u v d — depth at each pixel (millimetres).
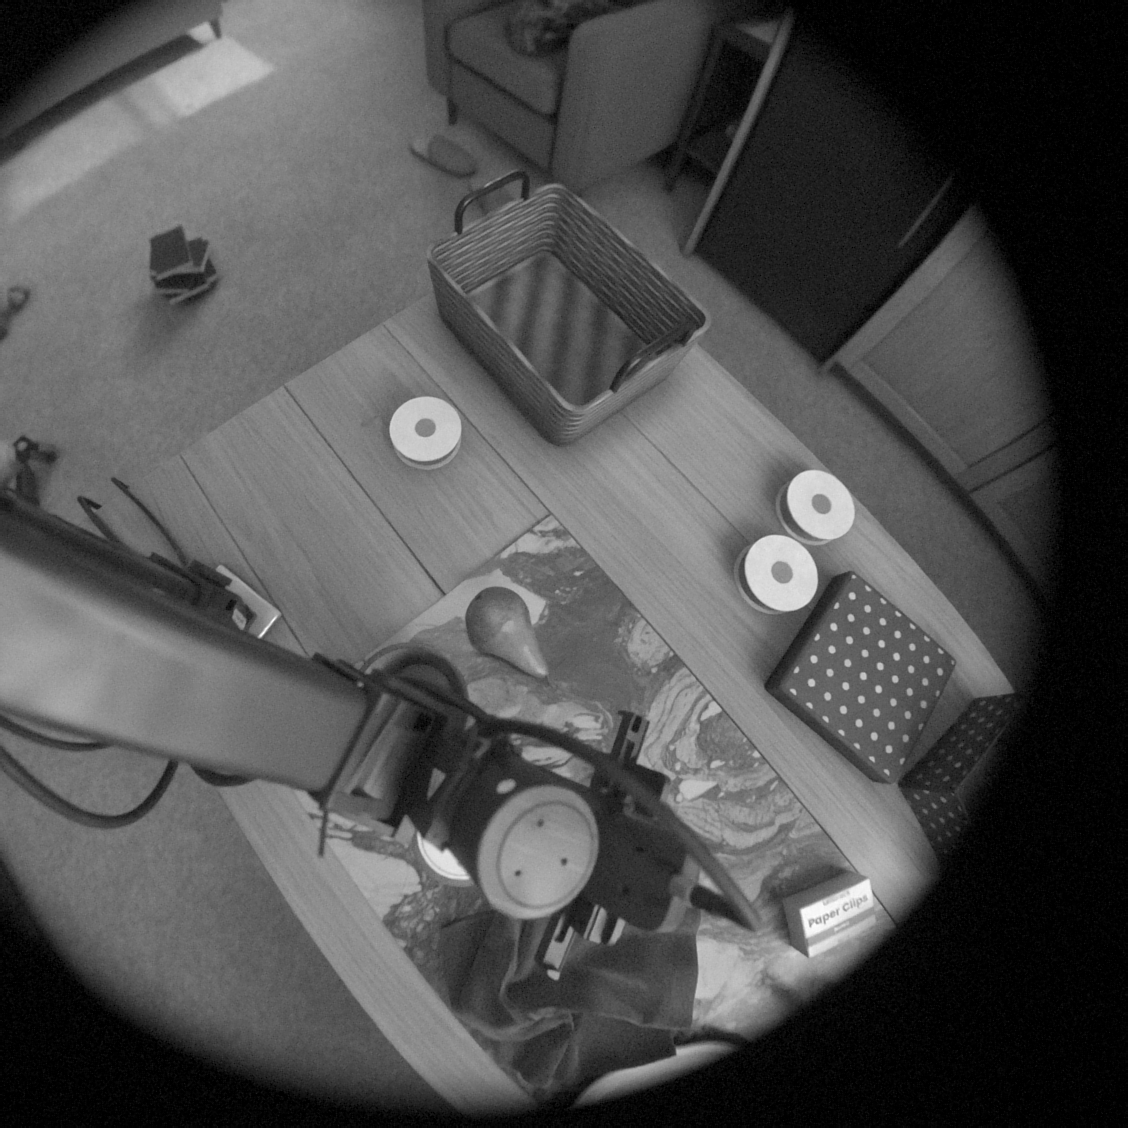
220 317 1569
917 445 1357
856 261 1165
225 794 463
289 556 537
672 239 1634
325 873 440
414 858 441
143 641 168
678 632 503
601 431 576
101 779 1143
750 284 1474
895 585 511
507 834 220
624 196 1702
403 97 1913
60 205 1791
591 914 293
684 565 525
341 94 1934
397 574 529
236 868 1080
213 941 1027
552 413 507
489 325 507
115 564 275
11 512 202
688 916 407
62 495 1386
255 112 1916
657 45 1165
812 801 447
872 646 465
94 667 157
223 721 195
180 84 2025
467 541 538
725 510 543
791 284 1360
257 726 207
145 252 1677
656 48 1172
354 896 434
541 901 221
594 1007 367
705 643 499
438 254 555
